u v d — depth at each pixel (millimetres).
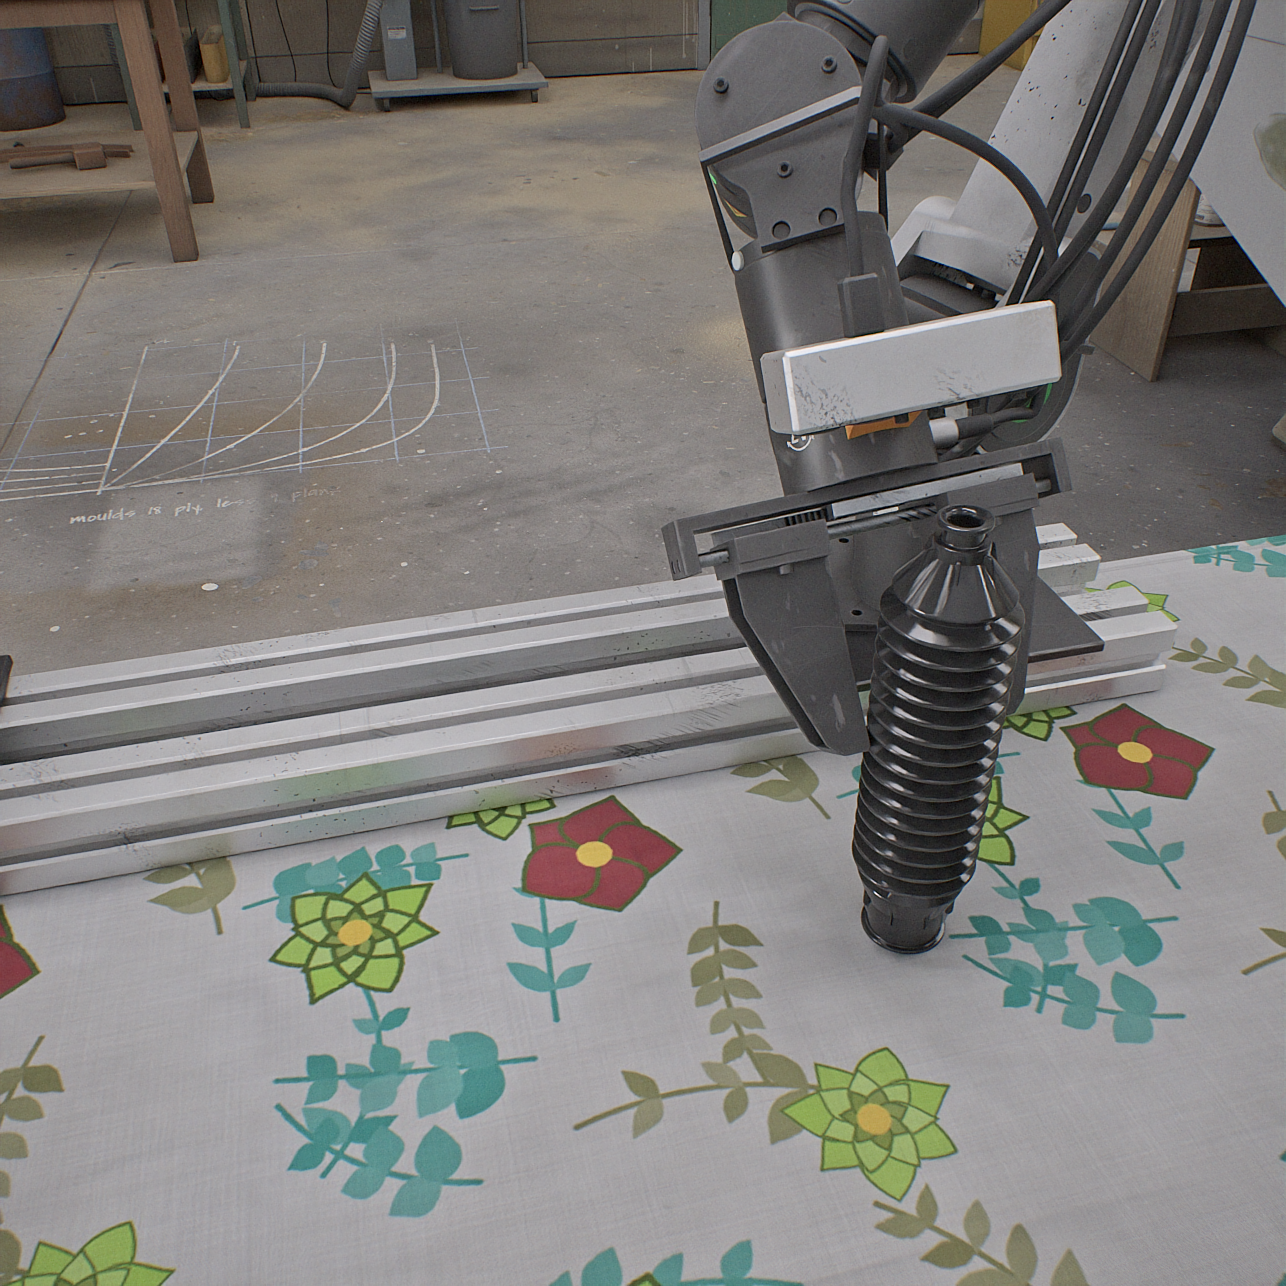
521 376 2950
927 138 4937
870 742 436
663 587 630
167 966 480
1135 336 2883
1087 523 2308
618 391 2865
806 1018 455
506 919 498
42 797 503
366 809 533
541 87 5578
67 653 2008
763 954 480
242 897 510
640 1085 432
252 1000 466
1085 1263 377
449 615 612
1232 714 600
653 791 560
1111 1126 416
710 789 561
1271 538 740
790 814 546
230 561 2246
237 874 521
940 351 373
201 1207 397
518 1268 379
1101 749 580
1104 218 391
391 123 5345
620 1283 374
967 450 511
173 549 2286
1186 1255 379
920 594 391
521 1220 392
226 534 2330
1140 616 600
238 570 2218
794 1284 373
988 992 463
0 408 2844
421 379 2945
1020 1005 458
